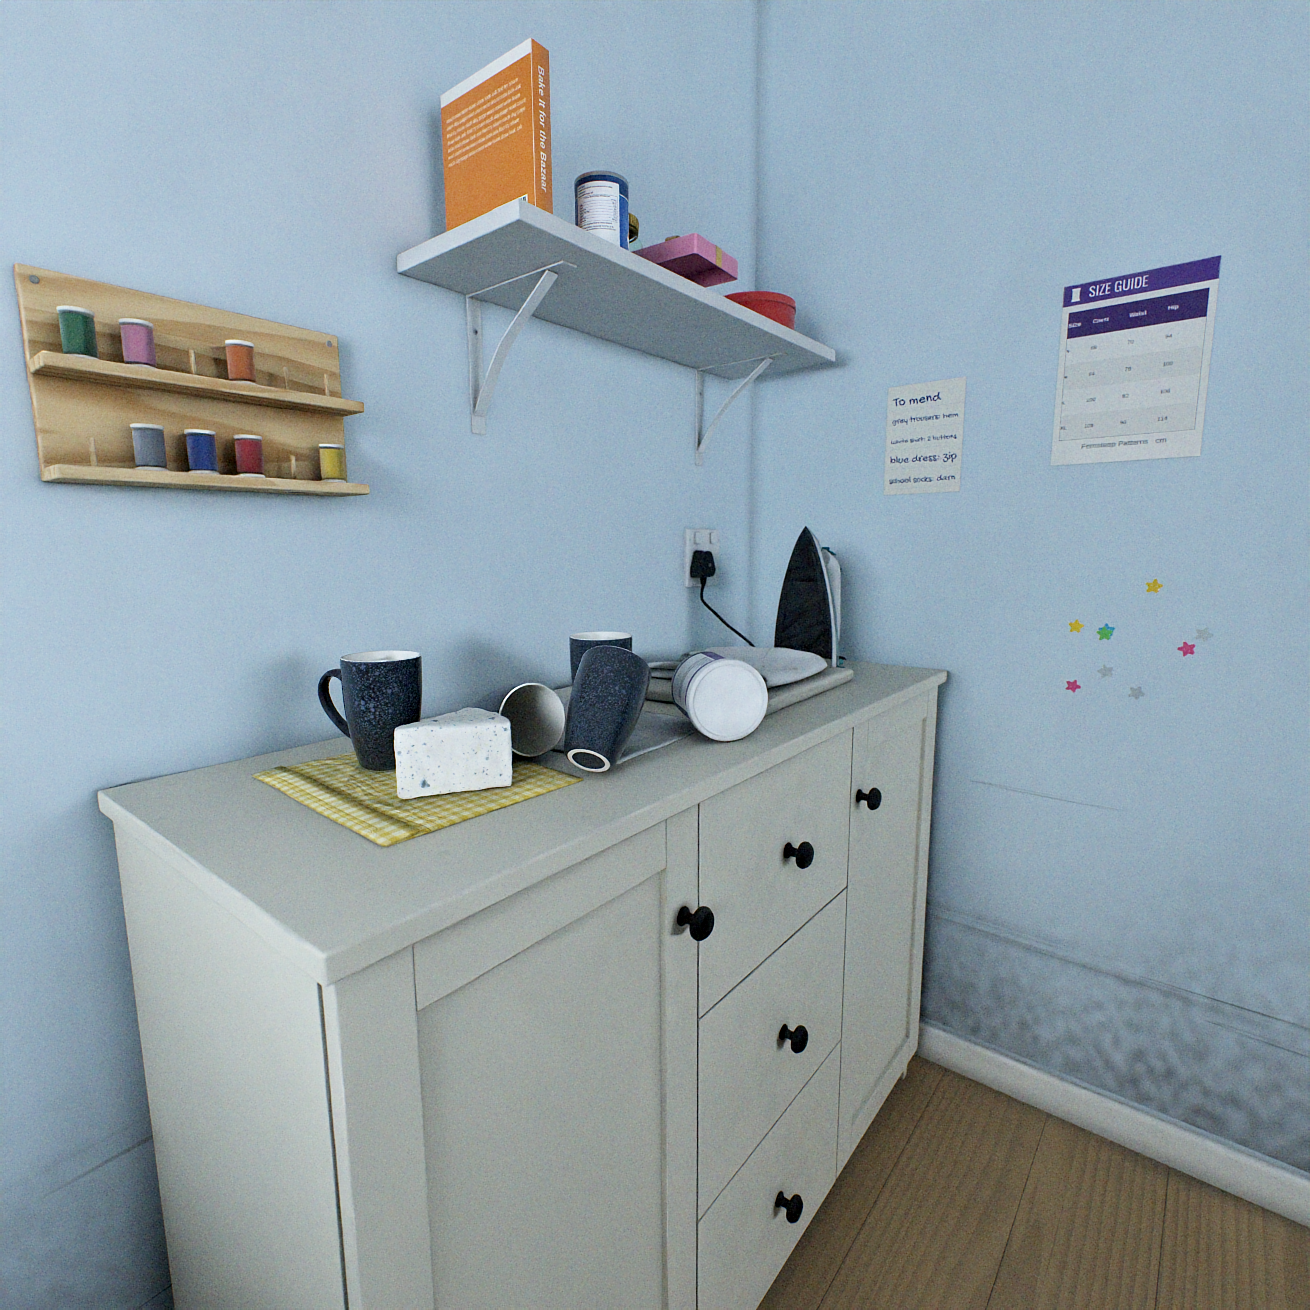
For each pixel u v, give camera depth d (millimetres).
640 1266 743
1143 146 1120
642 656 1379
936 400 1359
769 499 1611
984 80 1246
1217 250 1080
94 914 725
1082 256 1187
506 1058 566
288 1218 533
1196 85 1072
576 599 1225
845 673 1206
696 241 1084
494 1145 565
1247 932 1157
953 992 1479
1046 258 1220
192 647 773
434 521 993
